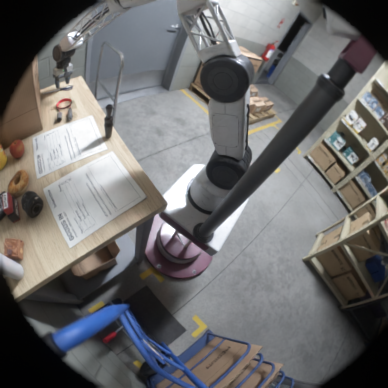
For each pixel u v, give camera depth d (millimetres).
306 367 1147
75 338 137
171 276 1268
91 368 433
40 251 360
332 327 1474
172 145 1965
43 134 521
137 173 602
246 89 451
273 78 4284
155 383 790
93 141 596
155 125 2034
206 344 1076
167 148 1920
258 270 1580
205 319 1217
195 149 2052
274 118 3220
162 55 2027
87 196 496
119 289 1121
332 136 2388
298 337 1325
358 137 2073
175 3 1379
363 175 2252
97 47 1329
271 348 1210
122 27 1312
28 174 435
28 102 392
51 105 600
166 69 2290
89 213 475
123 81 1983
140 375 818
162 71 2279
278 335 1295
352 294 1514
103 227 475
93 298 1010
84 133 598
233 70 419
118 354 858
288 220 2019
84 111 651
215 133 597
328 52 3017
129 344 932
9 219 343
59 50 458
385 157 1865
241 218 1803
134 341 332
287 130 353
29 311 338
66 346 121
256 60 2275
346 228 1536
